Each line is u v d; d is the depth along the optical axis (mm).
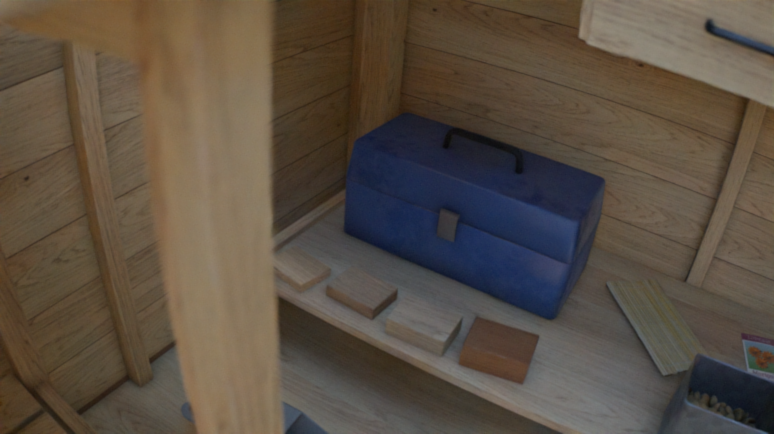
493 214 952
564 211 904
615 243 1206
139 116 886
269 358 343
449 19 1211
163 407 1002
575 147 1174
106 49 271
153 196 278
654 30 505
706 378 743
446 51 1247
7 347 665
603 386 842
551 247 914
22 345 686
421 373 1136
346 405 1055
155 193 276
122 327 952
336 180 1469
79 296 887
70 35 287
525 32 1132
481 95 1245
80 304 893
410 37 1279
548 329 951
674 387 836
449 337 885
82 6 270
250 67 248
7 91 664
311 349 1172
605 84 1084
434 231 1027
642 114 1065
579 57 1092
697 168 1040
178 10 216
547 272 934
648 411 796
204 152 243
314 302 975
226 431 346
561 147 1191
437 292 1019
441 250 1035
